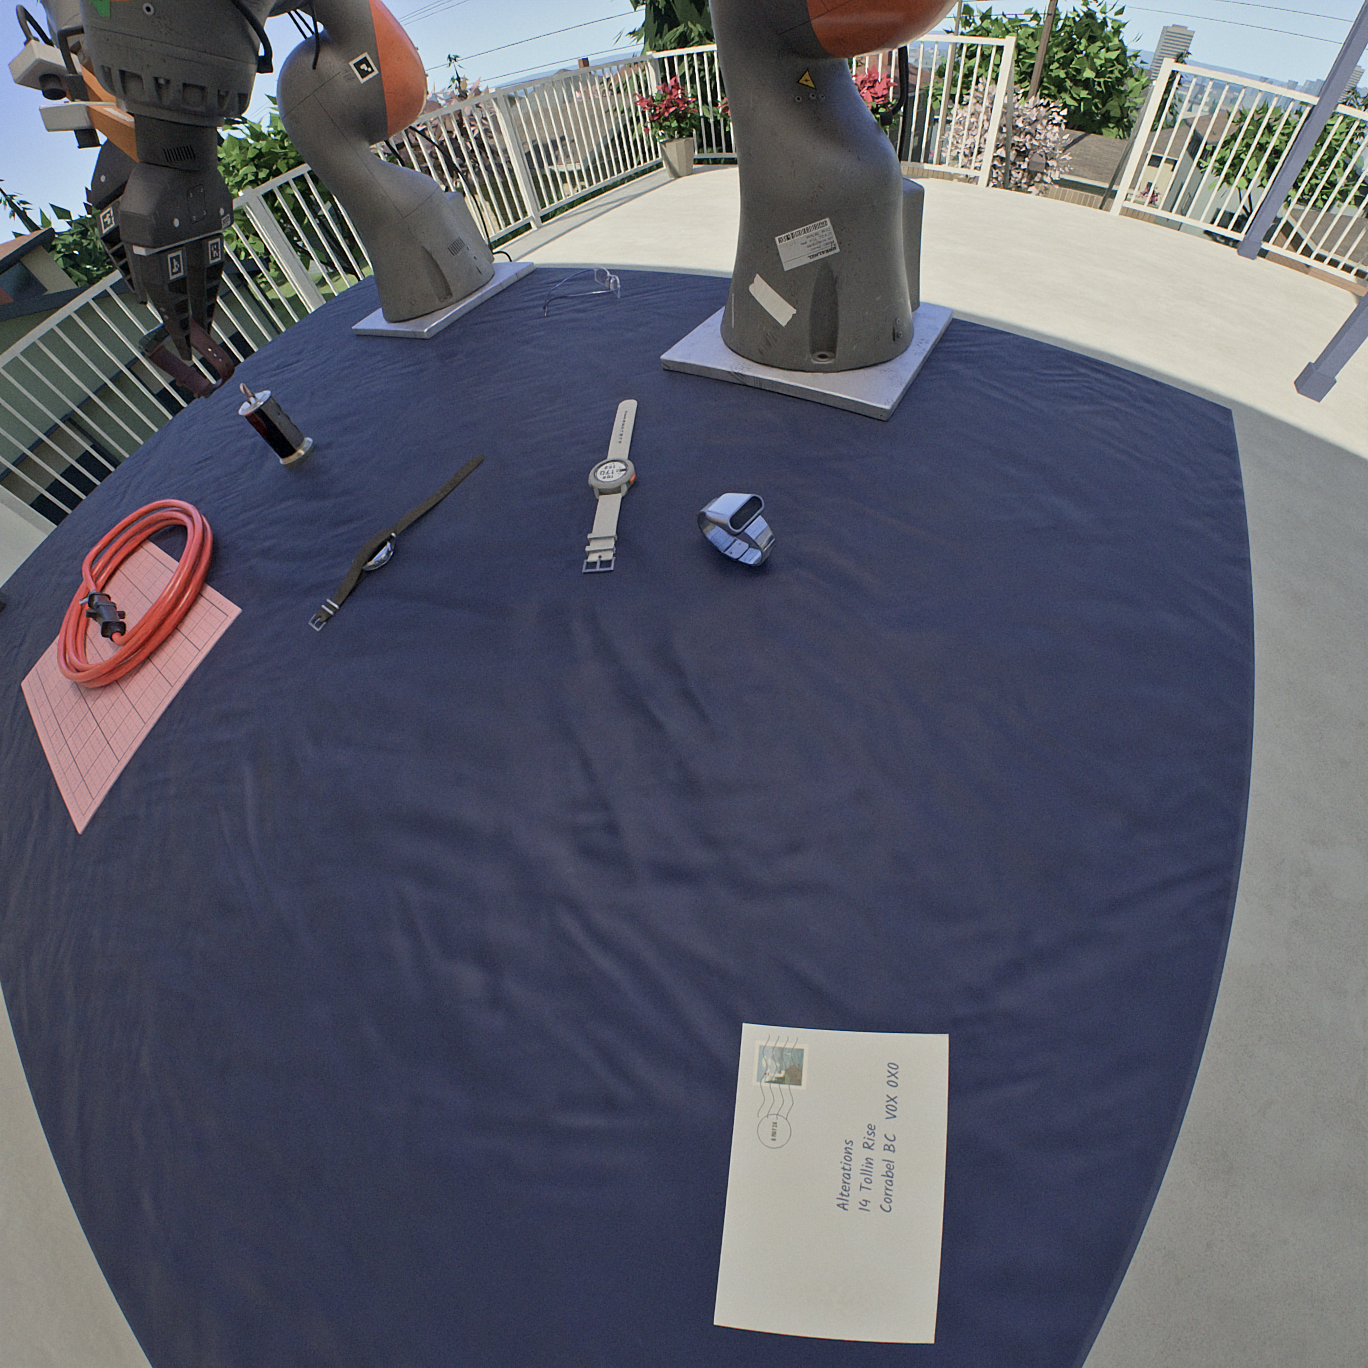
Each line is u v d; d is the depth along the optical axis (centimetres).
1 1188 19.6
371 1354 16.7
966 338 54.3
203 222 24.7
